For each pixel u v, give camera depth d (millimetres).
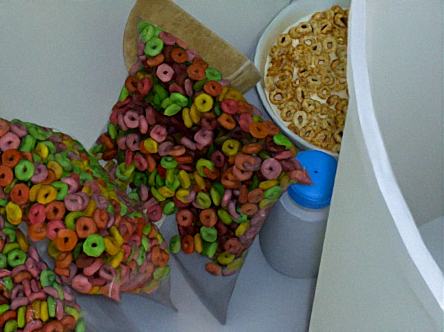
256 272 903
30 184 773
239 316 883
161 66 824
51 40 1020
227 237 854
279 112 933
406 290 440
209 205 831
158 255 835
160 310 884
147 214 878
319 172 829
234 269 859
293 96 939
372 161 426
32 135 803
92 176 810
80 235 752
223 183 812
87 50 1014
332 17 986
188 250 859
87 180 803
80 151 863
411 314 443
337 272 557
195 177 830
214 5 1044
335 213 560
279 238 872
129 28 983
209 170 822
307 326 880
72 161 807
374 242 467
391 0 570
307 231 848
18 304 777
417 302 432
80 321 788
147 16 980
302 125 923
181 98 816
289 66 955
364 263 491
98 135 965
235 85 914
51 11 1038
